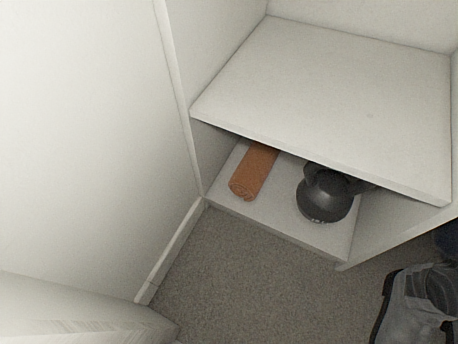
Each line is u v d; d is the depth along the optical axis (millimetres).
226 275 632
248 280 625
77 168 261
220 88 419
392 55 470
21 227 228
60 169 243
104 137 280
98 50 232
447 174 322
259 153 638
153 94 331
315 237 596
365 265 643
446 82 425
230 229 699
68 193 263
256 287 616
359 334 561
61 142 232
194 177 591
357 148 346
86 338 196
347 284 618
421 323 484
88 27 215
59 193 252
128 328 281
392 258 653
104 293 409
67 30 200
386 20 472
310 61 461
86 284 353
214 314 584
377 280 623
